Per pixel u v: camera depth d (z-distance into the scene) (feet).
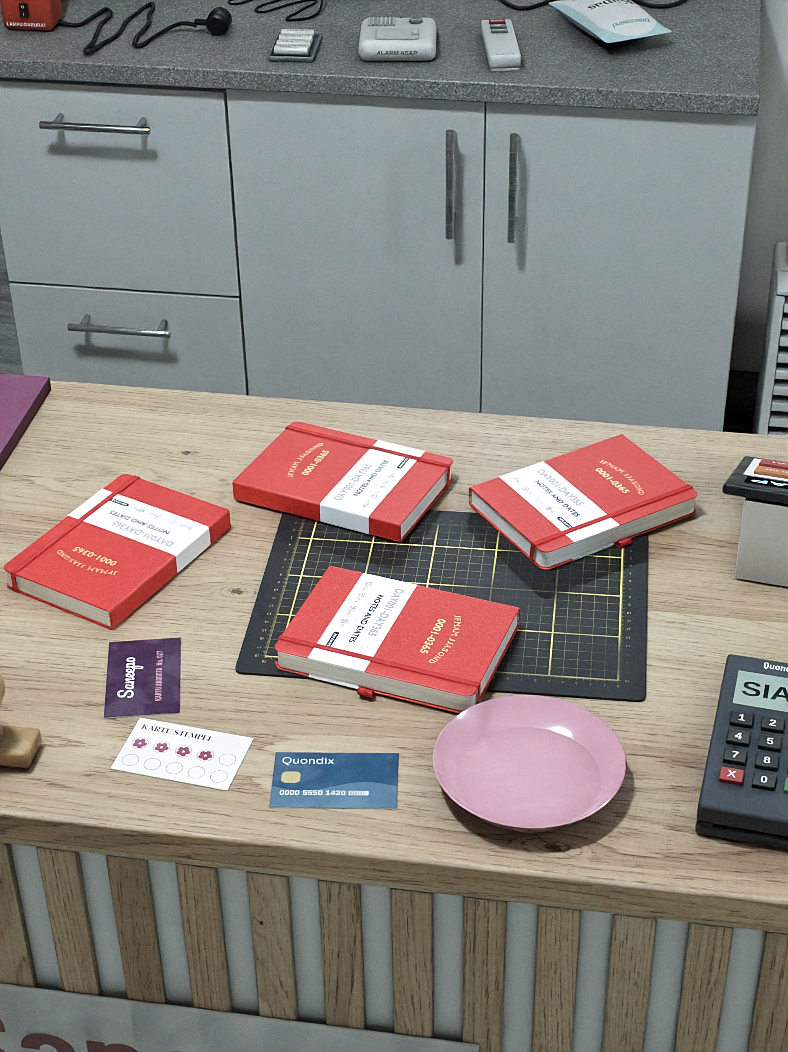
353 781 3.948
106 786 3.950
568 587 4.505
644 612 4.418
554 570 4.565
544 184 8.473
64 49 8.593
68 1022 4.279
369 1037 4.121
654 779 3.943
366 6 9.029
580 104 8.154
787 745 3.893
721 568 4.574
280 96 8.437
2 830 3.916
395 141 8.473
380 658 4.192
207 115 8.557
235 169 8.699
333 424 5.168
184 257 9.034
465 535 4.696
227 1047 4.232
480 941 3.886
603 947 3.870
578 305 8.818
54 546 4.591
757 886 3.680
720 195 8.356
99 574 4.490
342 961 4.001
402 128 8.428
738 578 4.527
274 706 4.161
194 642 4.358
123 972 4.196
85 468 4.997
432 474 4.830
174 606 4.477
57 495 4.889
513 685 4.199
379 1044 4.130
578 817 3.777
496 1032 4.055
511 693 4.186
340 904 3.892
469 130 8.377
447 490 4.882
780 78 9.431
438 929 3.925
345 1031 4.124
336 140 8.520
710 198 8.374
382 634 4.264
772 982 3.806
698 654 4.293
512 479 4.799
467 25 8.783
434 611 4.335
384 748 4.038
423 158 8.499
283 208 8.779
